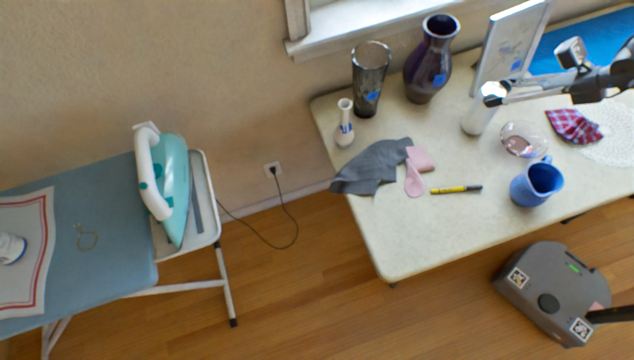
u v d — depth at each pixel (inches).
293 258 63.22
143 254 29.31
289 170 58.48
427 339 55.92
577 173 36.09
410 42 41.24
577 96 27.92
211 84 36.65
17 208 32.04
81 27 27.24
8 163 36.71
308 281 61.20
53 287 28.51
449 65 35.89
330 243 64.09
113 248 29.72
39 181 33.27
